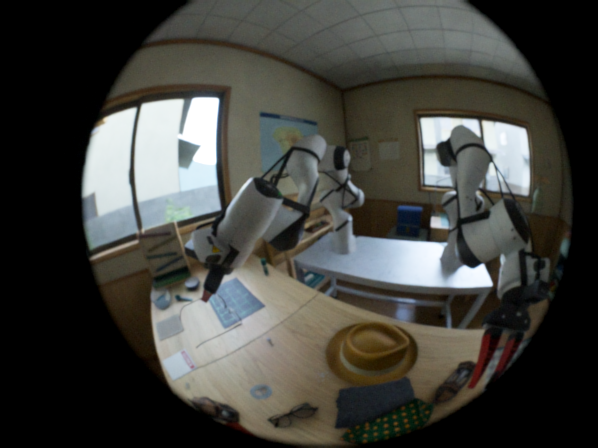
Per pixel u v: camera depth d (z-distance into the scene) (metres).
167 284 0.474
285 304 0.565
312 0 0.363
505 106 0.692
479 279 0.450
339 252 0.941
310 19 0.583
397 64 1.190
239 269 0.801
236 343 0.324
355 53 1.096
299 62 1.230
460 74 0.939
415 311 1.093
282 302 0.576
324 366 0.282
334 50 1.050
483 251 0.180
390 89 1.632
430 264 0.702
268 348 0.336
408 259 0.795
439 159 0.468
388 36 0.742
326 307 0.550
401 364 0.243
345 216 0.918
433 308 1.051
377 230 2.214
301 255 0.953
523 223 0.105
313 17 0.561
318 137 0.538
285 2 0.350
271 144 1.254
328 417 0.093
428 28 0.464
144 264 0.431
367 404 0.115
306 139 0.505
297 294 0.632
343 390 0.175
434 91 1.298
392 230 1.879
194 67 0.517
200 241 0.213
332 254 0.950
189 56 0.426
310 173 0.462
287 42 0.855
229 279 0.694
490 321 0.082
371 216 2.231
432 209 1.652
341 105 2.056
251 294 0.603
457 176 0.321
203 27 0.282
